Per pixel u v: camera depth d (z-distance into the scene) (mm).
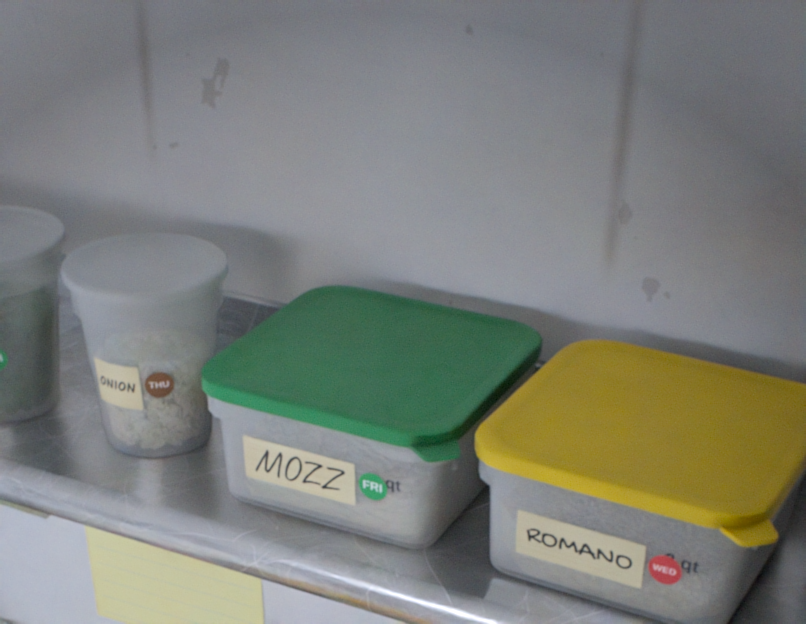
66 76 1251
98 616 1610
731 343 1099
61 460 1118
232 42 1160
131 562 1537
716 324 1096
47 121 1286
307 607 1453
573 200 1097
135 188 1280
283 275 1255
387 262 1201
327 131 1163
